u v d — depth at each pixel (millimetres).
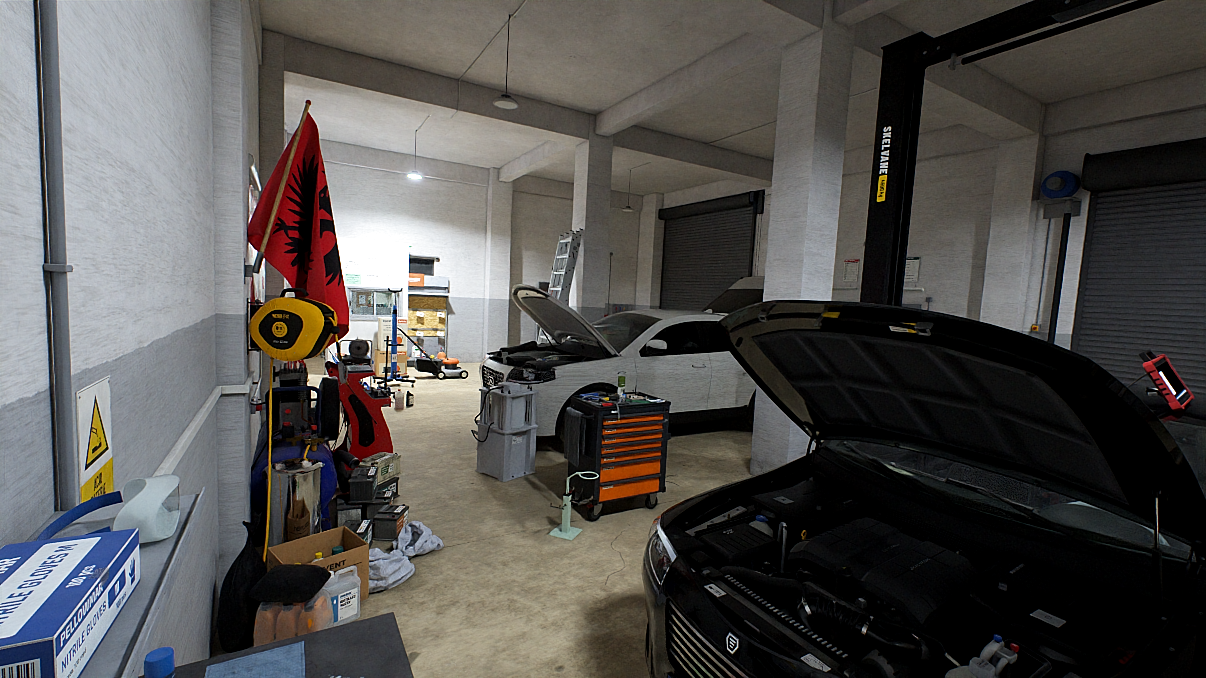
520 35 6025
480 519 4128
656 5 5269
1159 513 1684
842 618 1704
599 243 8823
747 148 9966
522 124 7940
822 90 4848
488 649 2637
